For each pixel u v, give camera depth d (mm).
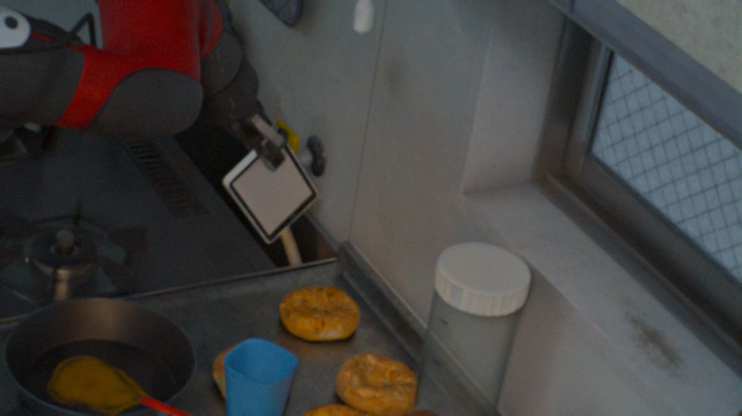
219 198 2083
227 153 2165
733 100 776
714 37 783
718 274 1517
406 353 1782
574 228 1639
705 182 1525
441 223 1720
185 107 1349
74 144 2148
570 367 1546
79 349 1697
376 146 1820
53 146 2136
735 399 1424
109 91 1298
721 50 780
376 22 1778
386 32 1762
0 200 2005
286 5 1902
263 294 1840
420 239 1764
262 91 2062
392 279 1833
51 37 1274
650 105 1581
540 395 1600
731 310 1507
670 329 1506
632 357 1458
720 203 1510
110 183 2077
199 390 1674
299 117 1980
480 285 1480
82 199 2035
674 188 1567
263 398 1550
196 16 1408
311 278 1878
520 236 1611
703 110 797
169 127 1355
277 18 1993
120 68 1304
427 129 1716
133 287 1853
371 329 1811
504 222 1629
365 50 1809
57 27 1280
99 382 1652
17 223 1915
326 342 1778
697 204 1540
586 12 868
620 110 1624
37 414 1588
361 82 1828
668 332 1501
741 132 773
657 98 1569
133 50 1334
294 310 1775
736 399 1424
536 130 1673
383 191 1821
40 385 1635
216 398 1667
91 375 1662
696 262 1543
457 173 1667
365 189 1858
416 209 1762
